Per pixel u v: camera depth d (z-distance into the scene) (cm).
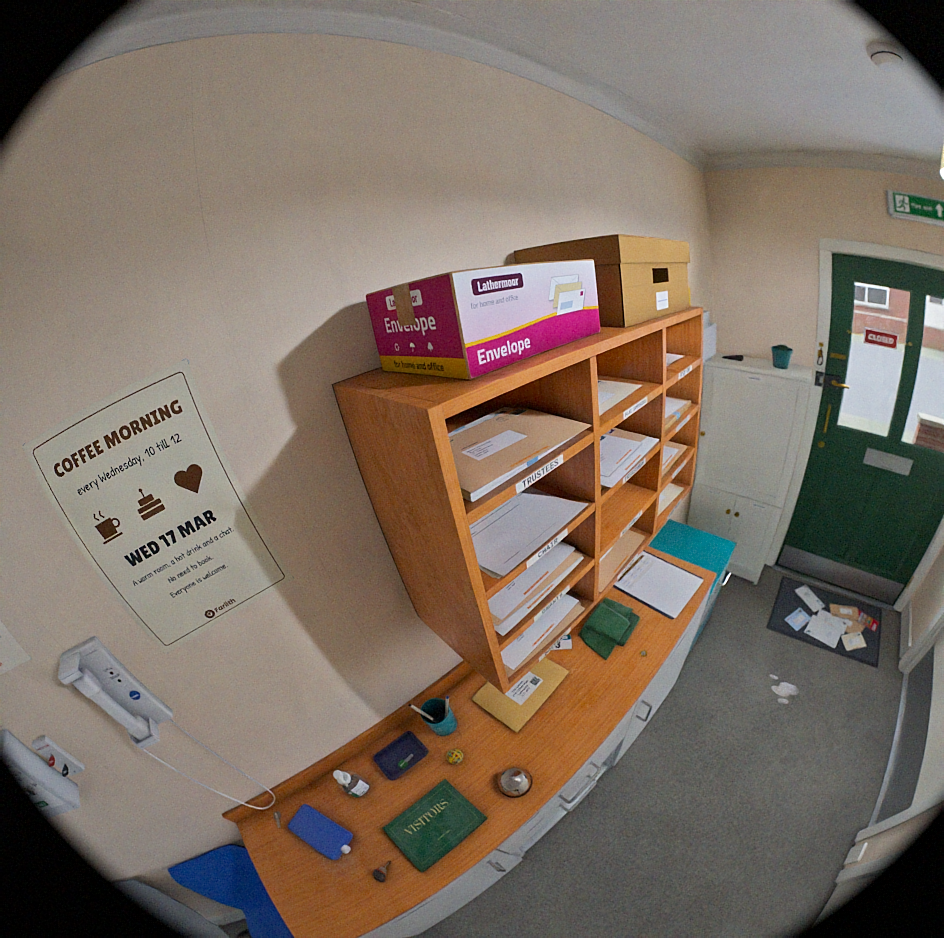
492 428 59.0
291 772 64.1
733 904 47.3
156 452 39.9
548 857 90.5
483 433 57.7
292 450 55.0
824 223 112.7
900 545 129.5
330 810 60.1
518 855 86.9
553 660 99.2
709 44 44.5
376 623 74.2
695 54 50.5
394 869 46.9
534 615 60.1
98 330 30.3
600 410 65.2
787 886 42.8
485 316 42.4
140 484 38.7
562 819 105.9
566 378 57.5
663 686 118.0
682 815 93.8
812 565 181.2
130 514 38.0
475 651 60.1
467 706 89.0
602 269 61.1
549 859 89.6
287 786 61.9
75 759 25.0
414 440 41.0
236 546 50.9
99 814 24.5
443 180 59.7
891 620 129.8
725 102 74.1
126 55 14.7
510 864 76.7
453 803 62.1
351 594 68.4
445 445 38.5
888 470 128.8
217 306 41.6
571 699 86.3
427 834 54.7
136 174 26.6
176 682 44.4
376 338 55.2
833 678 121.1
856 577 156.5
